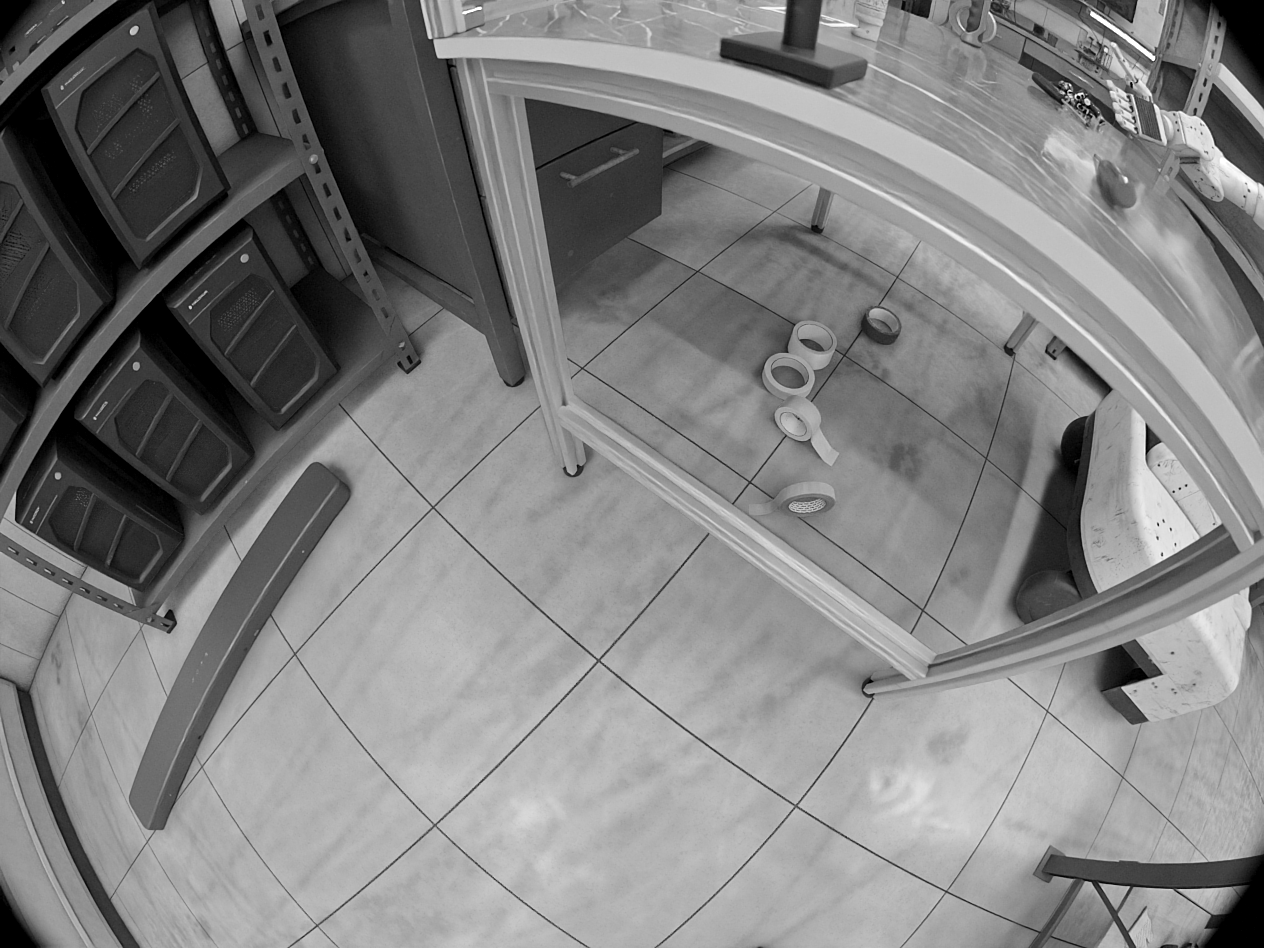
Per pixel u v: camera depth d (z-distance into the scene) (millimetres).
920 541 802
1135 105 257
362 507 871
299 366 791
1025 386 967
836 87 164
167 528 668
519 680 725
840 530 822
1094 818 459
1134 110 266
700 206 1276
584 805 628
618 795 635
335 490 831
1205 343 96
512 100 315
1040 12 1079
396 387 1002
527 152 367
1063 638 273
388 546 833
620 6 274
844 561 795
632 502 861
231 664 687
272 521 799
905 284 1126
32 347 285
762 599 773
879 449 894
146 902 362
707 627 757
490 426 943
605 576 802
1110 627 222
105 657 680
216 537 844
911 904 482
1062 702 613
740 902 533
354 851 566
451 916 521
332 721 680
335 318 985
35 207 187
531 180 394
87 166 235
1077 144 202
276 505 877
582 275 1137
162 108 299
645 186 871
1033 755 576
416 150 617
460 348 1043
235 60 524
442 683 721
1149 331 110
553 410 698
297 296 1044
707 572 799
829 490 762
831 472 875
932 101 174
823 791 616
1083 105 334
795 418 914
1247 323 120
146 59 211
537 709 703
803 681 706
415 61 390
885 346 1019
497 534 841
